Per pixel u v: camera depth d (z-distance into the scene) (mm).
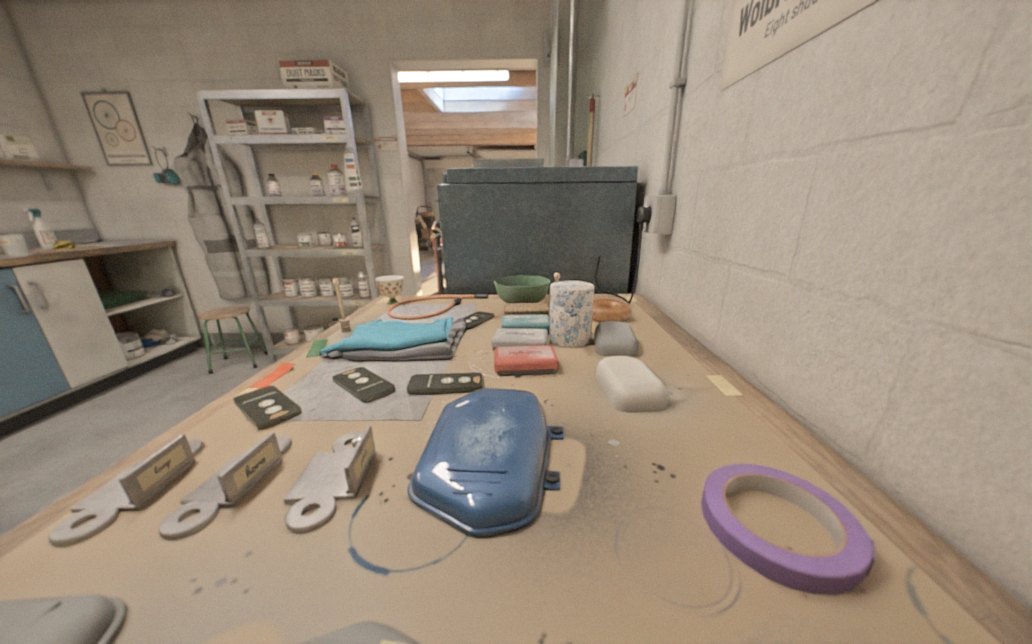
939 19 287
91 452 1788
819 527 291
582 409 459
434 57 2377
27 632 202
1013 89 244
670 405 466
